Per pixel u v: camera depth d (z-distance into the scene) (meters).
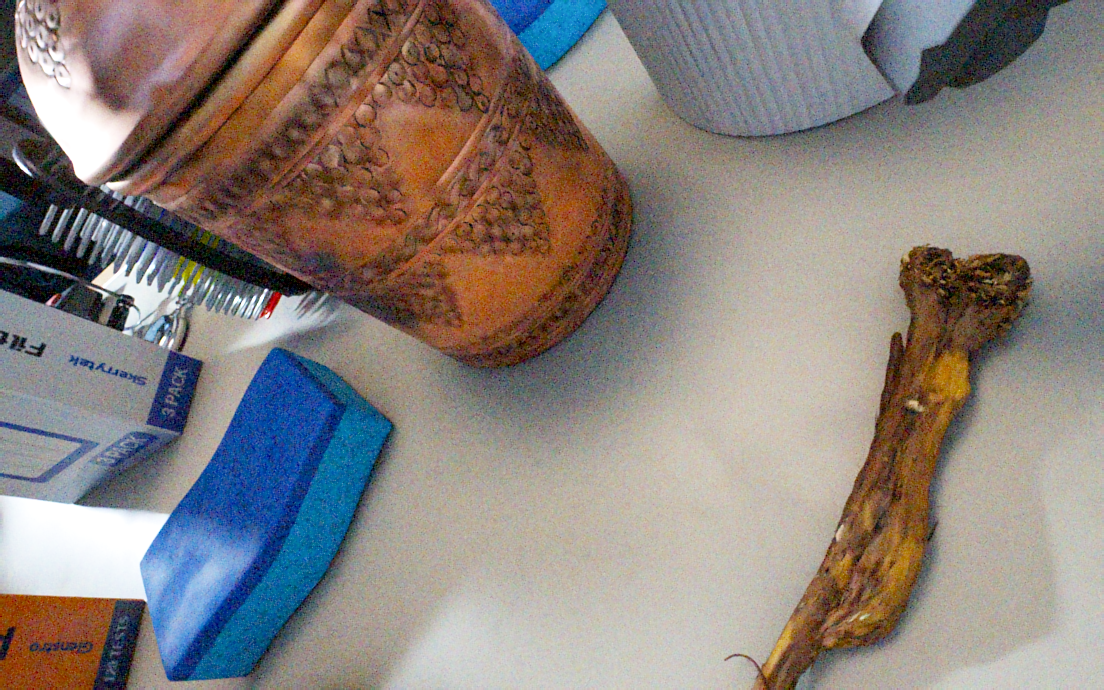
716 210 0.154
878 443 0.099
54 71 0.084
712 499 0.120
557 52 0.234
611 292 0.163
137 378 0.280
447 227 0.120
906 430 0.098
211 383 0.295
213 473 0.195
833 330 0.121
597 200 0.150
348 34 0.091
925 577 0.094
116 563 0.267
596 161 0.153
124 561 0.263
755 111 0.148
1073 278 0.100
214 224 0.111
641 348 0.148
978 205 0.115
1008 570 0.088
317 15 0.087
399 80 0.100
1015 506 0.091
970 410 0.100
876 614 0.087
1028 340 0.100
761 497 0.115
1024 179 0.112
